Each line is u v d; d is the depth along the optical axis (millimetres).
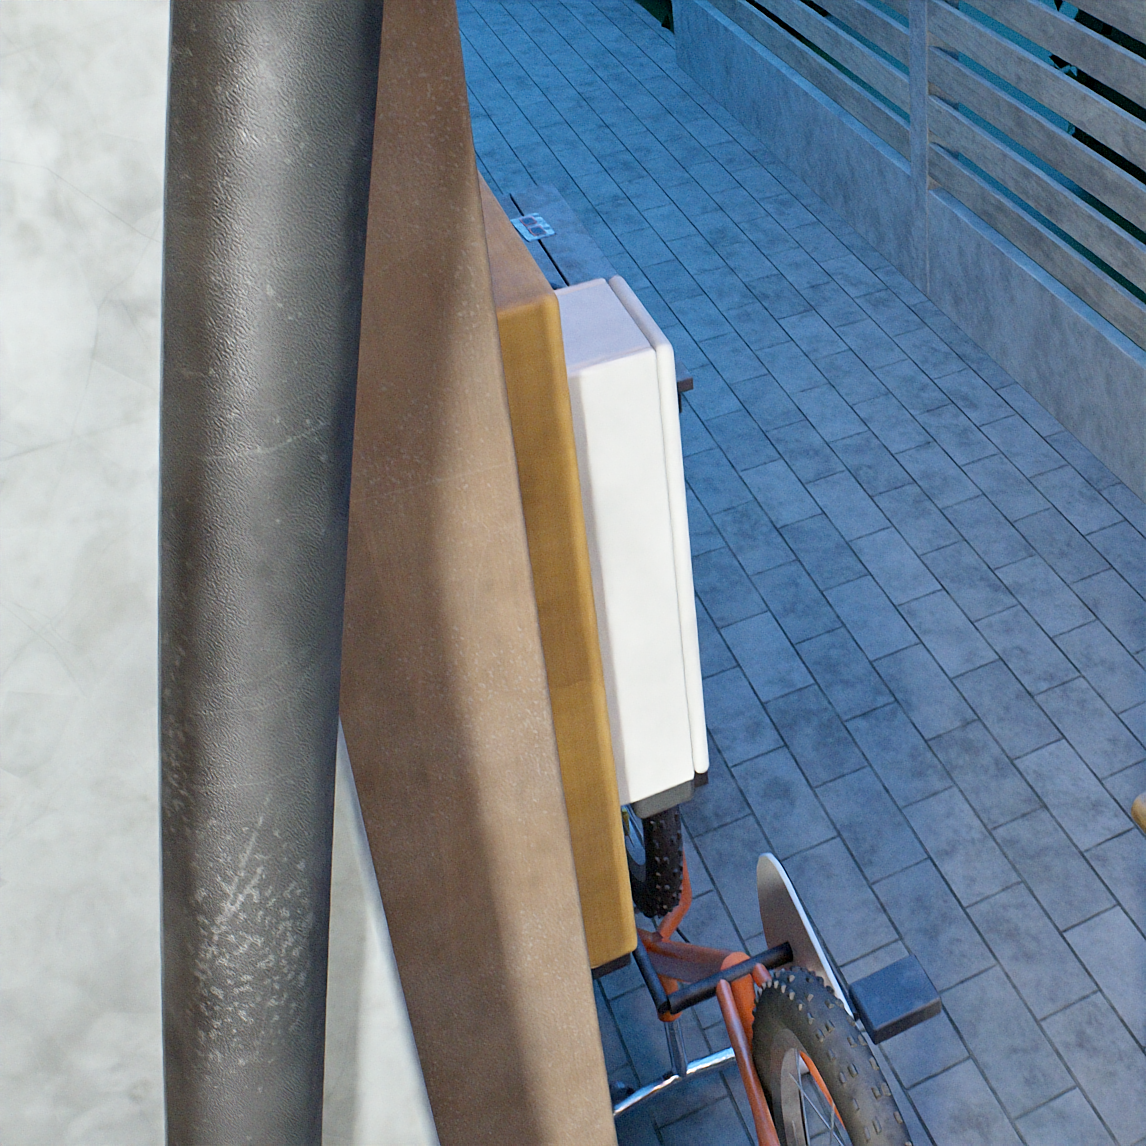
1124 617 2727
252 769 186
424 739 345
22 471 202
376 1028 270
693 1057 2009
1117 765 2431
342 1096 272
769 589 2810
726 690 2590
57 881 228
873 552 2895
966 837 2315
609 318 458
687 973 1634
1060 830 2323
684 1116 1938
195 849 189
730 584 2824
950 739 2486
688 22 4909
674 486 464
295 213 162
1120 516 2974
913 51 3491
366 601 324
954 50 3467
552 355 400
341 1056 269
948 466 3124
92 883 231
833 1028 1209
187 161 159
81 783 224
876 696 2572
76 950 234
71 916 232
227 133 157
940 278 3624
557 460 413
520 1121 407
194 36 155
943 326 3599
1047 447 3175
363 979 264
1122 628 2703
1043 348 3243
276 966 200
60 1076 242
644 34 5379
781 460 3153
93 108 189
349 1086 272
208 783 185
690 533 2954
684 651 491
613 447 448
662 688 491
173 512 175
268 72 155
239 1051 202
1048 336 3213
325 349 172
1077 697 2561
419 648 335
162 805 190
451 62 288
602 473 449
